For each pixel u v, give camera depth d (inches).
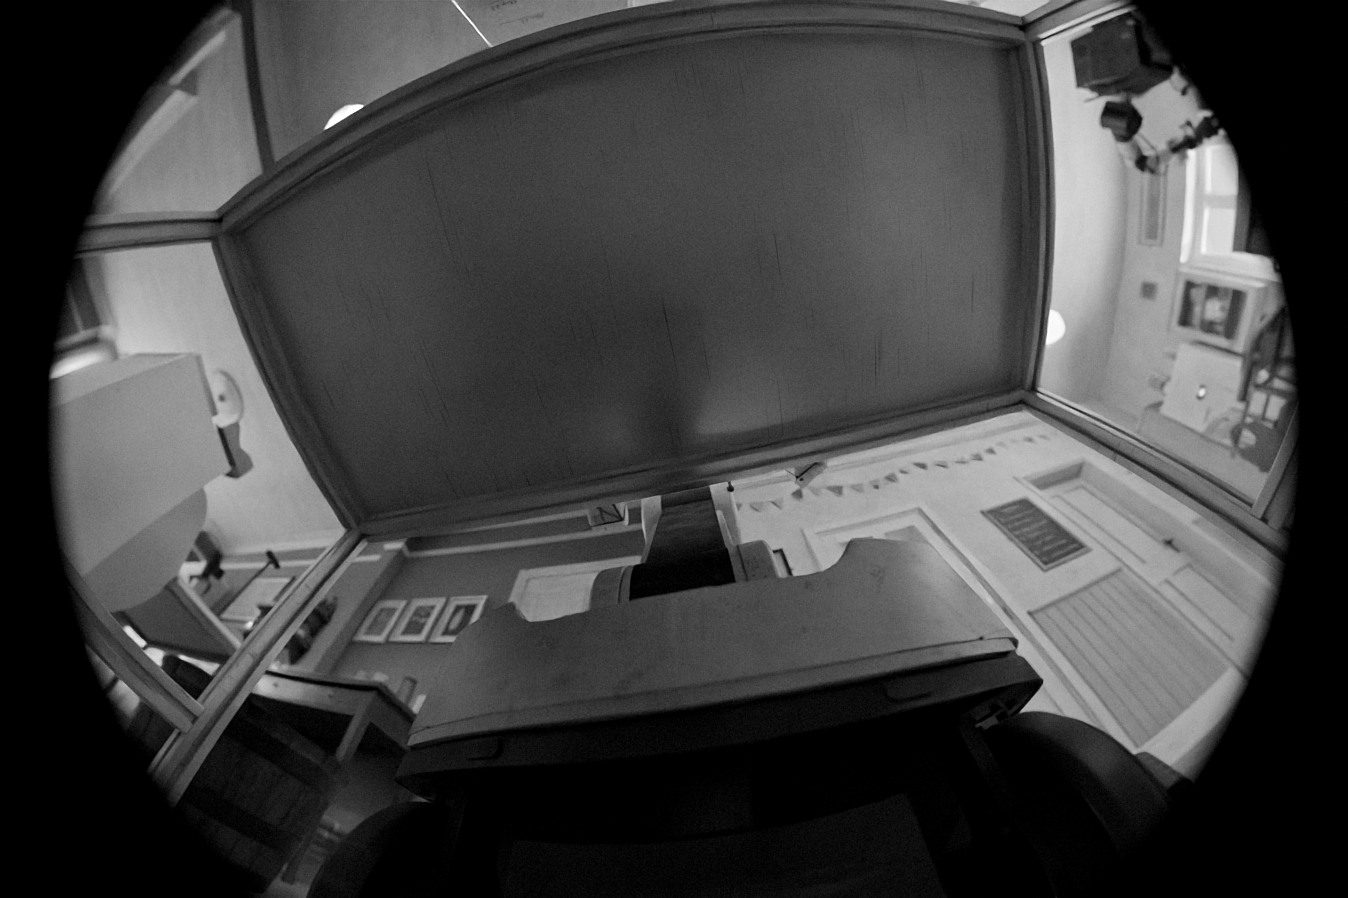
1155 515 67.51
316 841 27.88
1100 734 4.61
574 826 10.80
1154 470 13.30
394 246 18.63
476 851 7.40
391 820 6.36
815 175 18.36
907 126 16.97
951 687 7.26
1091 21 8.82
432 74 13.58
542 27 18.61
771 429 24.94
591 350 22.18
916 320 22.07
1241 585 39.70
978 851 5.79
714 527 22.00
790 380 23.54
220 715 10.79
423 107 14.39
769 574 13.76
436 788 8.50
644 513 30.44
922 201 18.87
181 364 26.04
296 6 53.49
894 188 18.59
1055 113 76.43
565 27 13.28
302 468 120.10
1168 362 86.58
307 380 21.57
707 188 18.62
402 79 71.15
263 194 14.68
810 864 5.46
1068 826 4.05
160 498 23.89
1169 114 56.09
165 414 24.50
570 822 10.96
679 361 22.73
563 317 21.26
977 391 24.42
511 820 11.05
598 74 15.68
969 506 92.86
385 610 94.26
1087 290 102.81
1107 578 57.92
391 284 19.56
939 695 7.08
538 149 17.21
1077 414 18.44
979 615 9.52
